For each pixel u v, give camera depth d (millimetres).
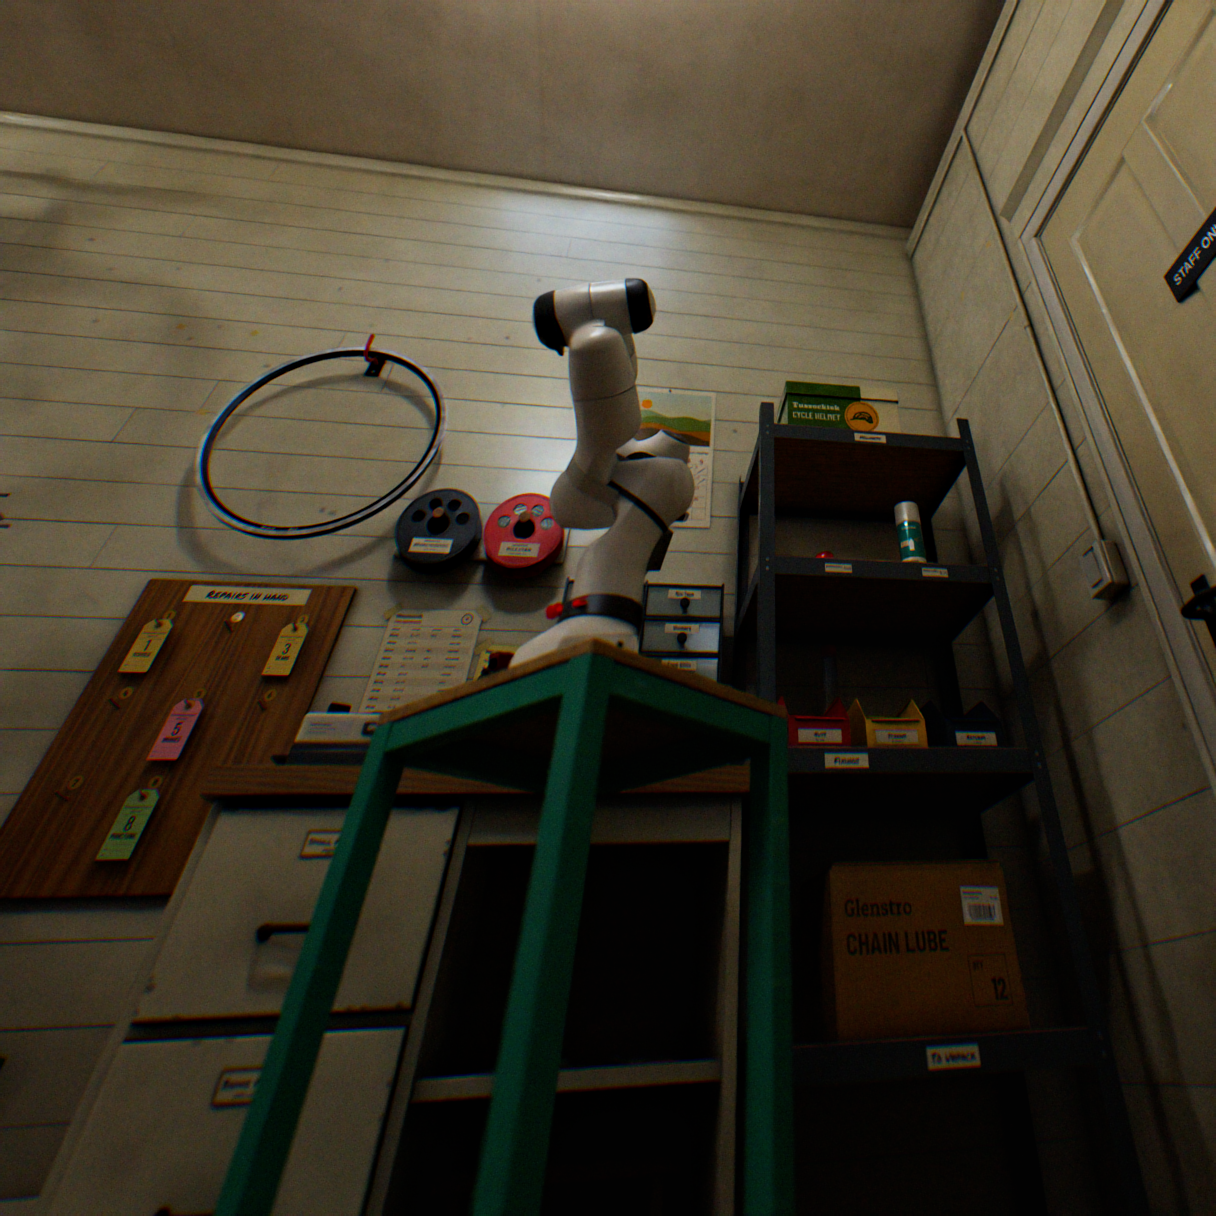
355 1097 993
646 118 2845
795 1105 1374
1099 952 1458
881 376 2681
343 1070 1007
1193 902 1245
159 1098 959
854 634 1986
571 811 778
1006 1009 1270
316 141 2844
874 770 1417
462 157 2925
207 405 2096
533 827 1245
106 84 2644
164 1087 967
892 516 2261
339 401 2186
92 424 1993
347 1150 961
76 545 1783
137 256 2401
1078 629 1660
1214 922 1198
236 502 1927
